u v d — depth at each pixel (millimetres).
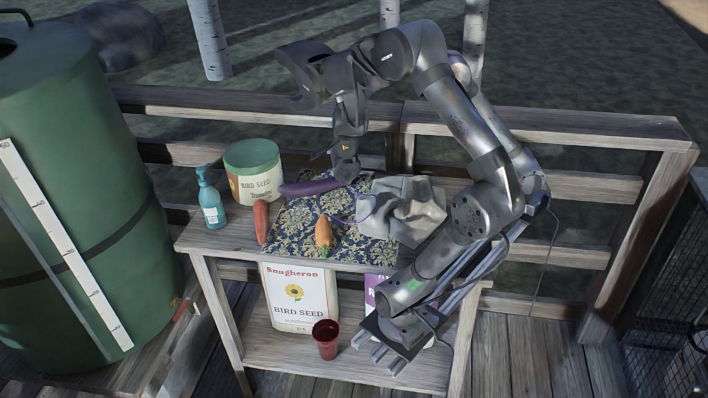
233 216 1257
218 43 3653
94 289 1229
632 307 1603
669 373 1559
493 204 556
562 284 2088
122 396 1376
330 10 5171
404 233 1187
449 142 3020
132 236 1296
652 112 3271
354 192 1275
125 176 1240
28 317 1205
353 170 1198
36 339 1270
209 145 1565
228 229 1217
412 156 1407
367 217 1200
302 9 5218
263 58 4155
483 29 3148
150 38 4117
